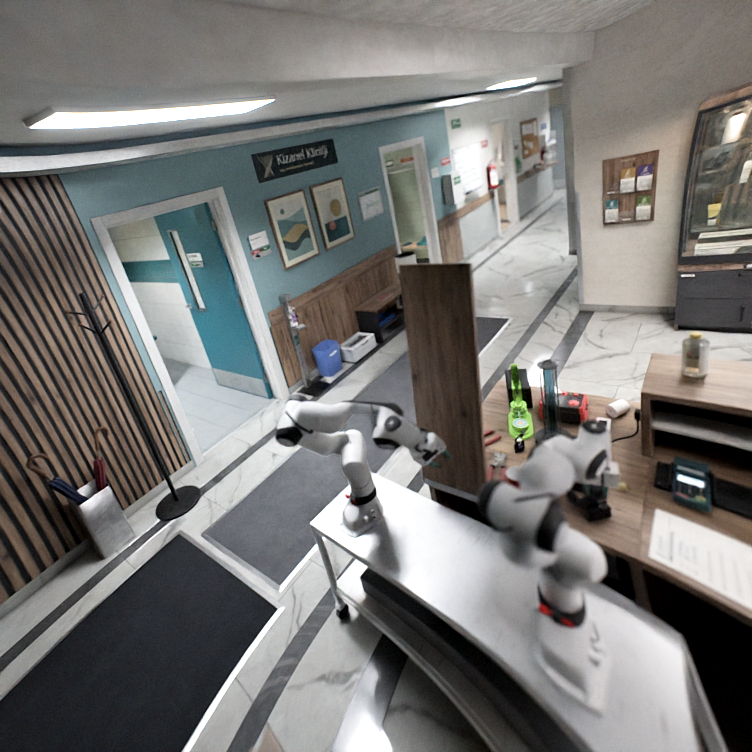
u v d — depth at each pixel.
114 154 2.825
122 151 2.860
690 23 3.615
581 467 1.330
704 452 1.822
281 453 3.650
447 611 1.537
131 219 3.240
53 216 2.868
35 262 2.815
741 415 1.722
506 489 1.127
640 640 1.412
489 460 2.006
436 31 1.935
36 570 2.975
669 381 1.765
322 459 3.447
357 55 1.541
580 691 1.324
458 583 1.617
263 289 4.208
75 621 2.696
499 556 1.679
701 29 3.601
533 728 1.548
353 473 1.796
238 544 2.845
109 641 2.509
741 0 3.511
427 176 6.389
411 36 1.789
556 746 1.524
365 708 1.929
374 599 2.063
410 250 8.015
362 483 1.904
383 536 1.882
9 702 2.493
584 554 1.231
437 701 1.897
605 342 4.113
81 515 2.900
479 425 1.689
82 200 2.992
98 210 3.069
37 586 2.996
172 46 1.037
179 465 3.642
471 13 1.880
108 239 3.115
